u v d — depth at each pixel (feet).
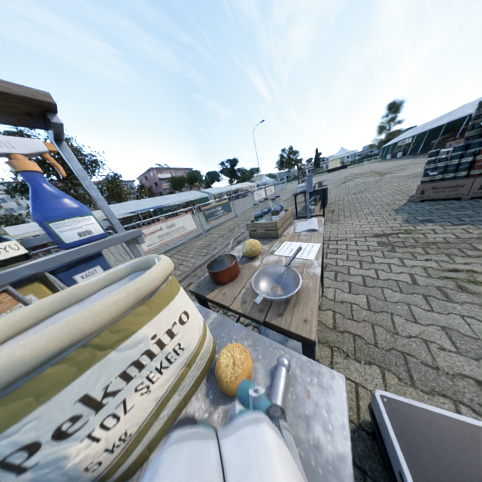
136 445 0.535
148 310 0.538
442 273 3.600
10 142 0.743
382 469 1.564
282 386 0.632
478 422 1.295
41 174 0.832
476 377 1.974
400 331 2.694
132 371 0.502
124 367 0.483
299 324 1.010
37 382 0.349
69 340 0.375
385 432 1.433
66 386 0.385
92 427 0.432
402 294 3.362
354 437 1.789
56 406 0.375
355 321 3.078
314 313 1.059
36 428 0.356
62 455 0.395
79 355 0.401
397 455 1.256
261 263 1.949
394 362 2.324
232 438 0.180
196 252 10.352
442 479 1.118
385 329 2.793
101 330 0.438
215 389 0.744
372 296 3.521
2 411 0.319
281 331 1.052
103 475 0.477
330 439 0.519
